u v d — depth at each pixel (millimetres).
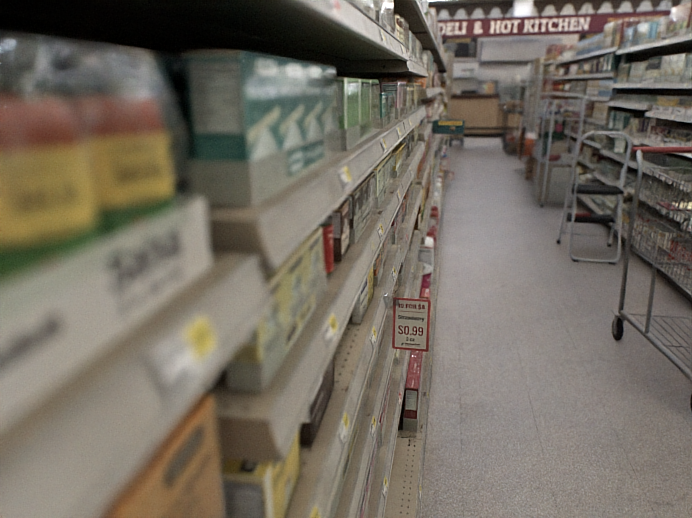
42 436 192
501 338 2915
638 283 3713
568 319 3149
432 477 1887
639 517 1721
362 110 968
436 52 4150
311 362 576
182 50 1096
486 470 1921
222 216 405
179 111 451
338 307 713
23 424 199
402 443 1834
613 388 2437
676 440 2088
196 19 593
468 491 1823
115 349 254
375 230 1046
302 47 1014
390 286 1374
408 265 2311
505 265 4097
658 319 3147
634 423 2189
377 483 1292
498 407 2293
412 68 1665
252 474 527
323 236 757
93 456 214
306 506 624
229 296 347
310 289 661
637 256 4292
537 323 3097
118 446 228
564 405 2308
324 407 800
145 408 248
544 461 1968
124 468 225
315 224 523
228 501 536
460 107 13992
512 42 15109
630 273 3909
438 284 3712
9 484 179
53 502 193
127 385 241
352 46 995
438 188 4978
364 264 909
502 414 2245
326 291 731
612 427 2163
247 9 516
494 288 3634
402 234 1857
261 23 630
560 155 6269
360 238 986
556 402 2329
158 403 258
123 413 235
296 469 656
